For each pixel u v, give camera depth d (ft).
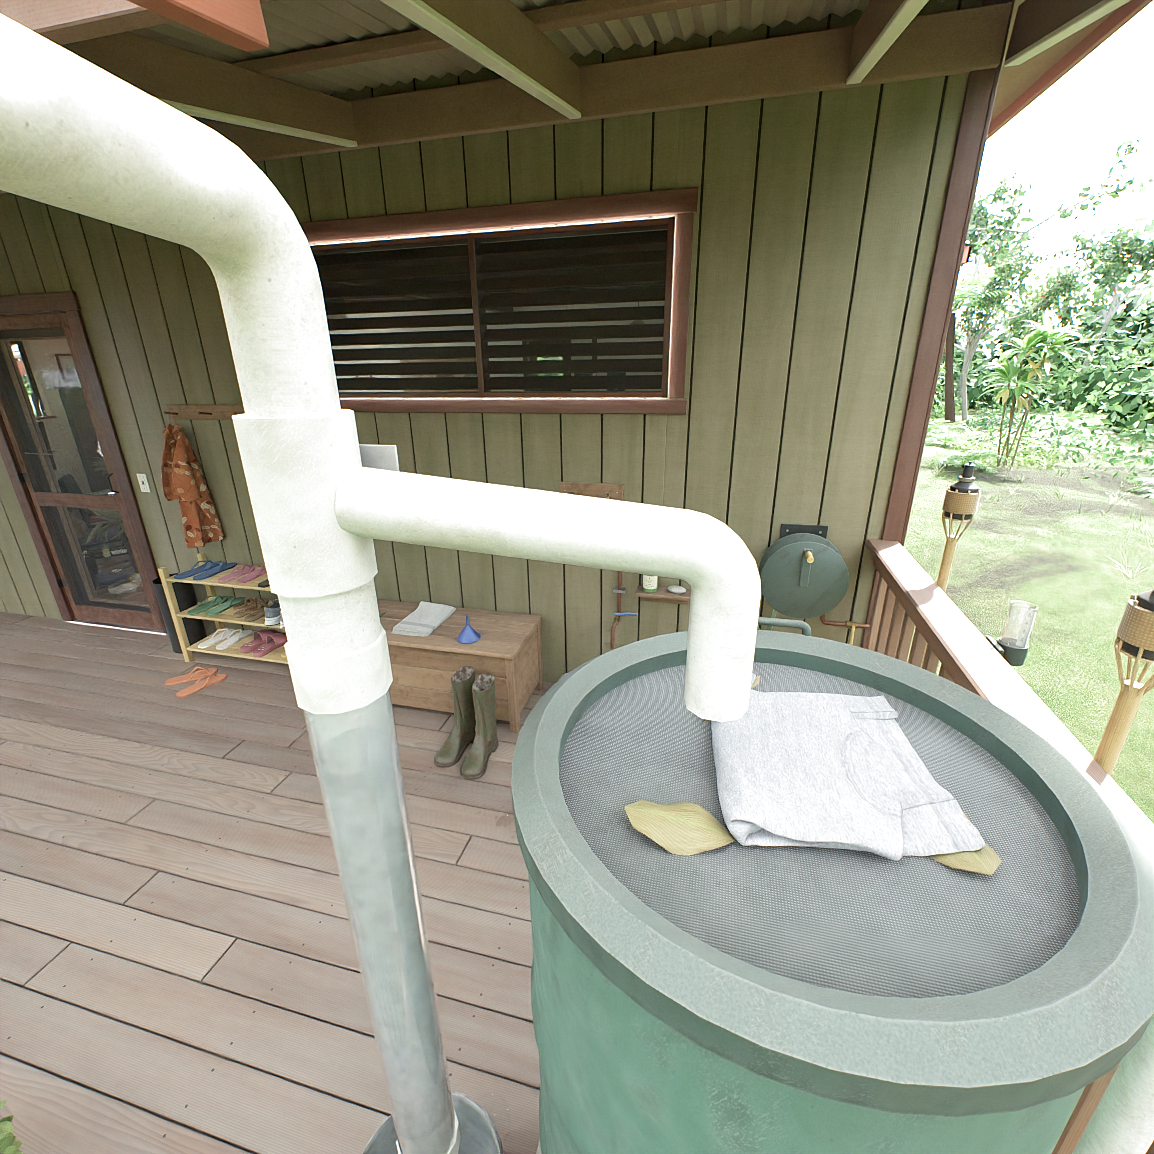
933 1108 1.131
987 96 6.246
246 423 1.537
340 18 5.532
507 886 6.466
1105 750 3.697
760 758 2.089
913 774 2.027
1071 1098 1.405
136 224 1.175
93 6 2.615
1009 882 1.618
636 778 2.044
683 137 7.124
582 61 7.117
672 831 1.773
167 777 8.278
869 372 7.499
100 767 8.509
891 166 6.705
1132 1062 1.746
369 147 8.101
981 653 5.047
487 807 7.613
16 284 10.530
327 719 9.555
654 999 1.298
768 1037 1.179
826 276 7.250
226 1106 4.594
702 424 8.269
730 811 1.782
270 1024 5.158
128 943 5.907
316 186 8.493
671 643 2.770
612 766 2.107
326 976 5.553
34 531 12.643
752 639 1.787
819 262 7.217
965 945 1.449
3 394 11.653
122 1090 4.707
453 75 7.531
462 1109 3.914
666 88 6.890
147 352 10.296
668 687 2.603
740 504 8.530
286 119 6.766
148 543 11.919
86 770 8.451
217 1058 4.912
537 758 1.954
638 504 1.724
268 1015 5.229
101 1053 4.964
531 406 8.759
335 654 1.806
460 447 9.373
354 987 5.451
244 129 8.344
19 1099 4.661
